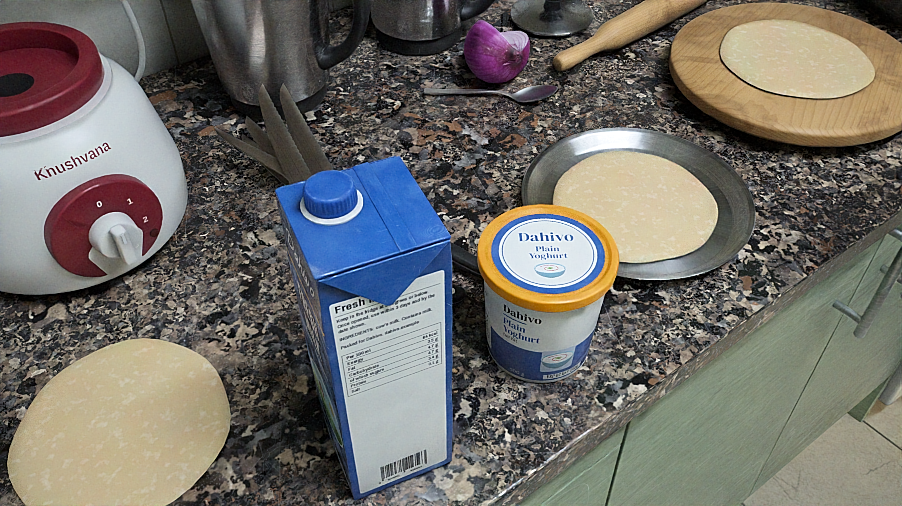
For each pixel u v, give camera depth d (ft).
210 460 1.780
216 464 1.786
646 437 2.580
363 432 1.561
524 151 2.576
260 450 1.810
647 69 2.910
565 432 1.840
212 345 2.022
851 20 2.908
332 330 1.324
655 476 2.918
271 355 1.999
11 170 1.866
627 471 2.666
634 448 2.568
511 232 1.840
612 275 1.737
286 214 1.333
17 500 1.731
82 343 2.029
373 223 1.316
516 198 2.414
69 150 1.907
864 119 2.487
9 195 1.881
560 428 1.848
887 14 3.107
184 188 2.281
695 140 2.612
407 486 1.746
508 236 1.830
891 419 5.247
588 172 2.459
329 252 1.269
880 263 3.141
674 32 3.091
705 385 2.652
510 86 2.838
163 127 2.225
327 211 1.304
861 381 4.387
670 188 2.404
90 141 1.936
